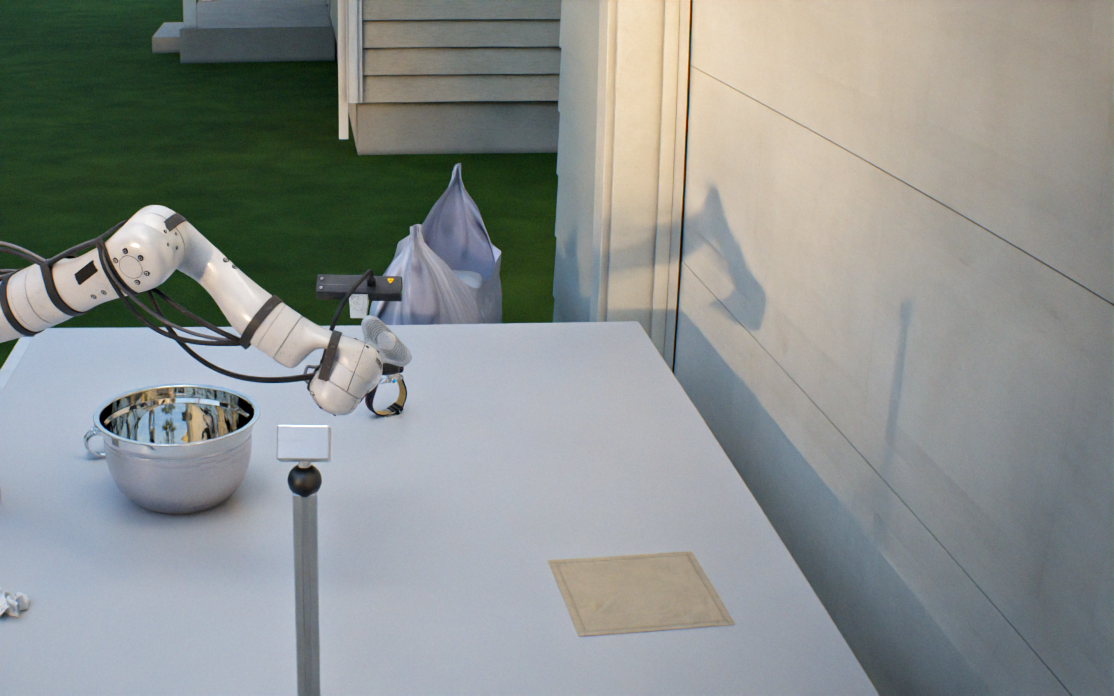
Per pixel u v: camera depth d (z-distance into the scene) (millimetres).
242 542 2086
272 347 1881
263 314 1876
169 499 2130
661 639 1789
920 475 1930
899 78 1992
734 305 2851
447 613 1875
